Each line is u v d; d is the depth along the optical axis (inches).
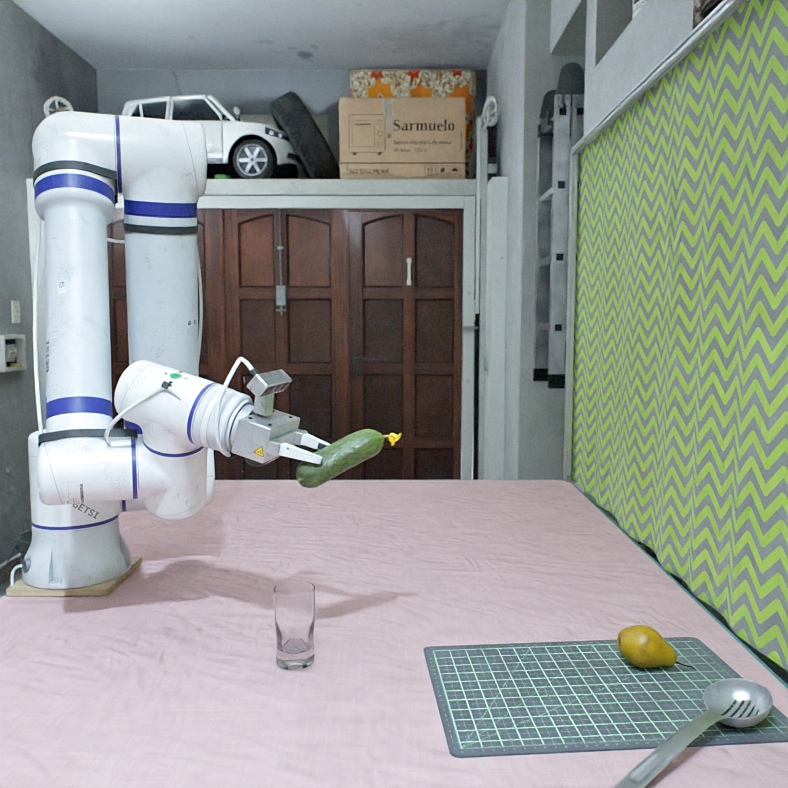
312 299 170.30
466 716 38.56
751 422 46.92
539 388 142.45
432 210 167.81
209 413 43.51
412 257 169.23
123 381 44.75
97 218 49.98
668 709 39.27
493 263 157.82
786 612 43.74
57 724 38.02
